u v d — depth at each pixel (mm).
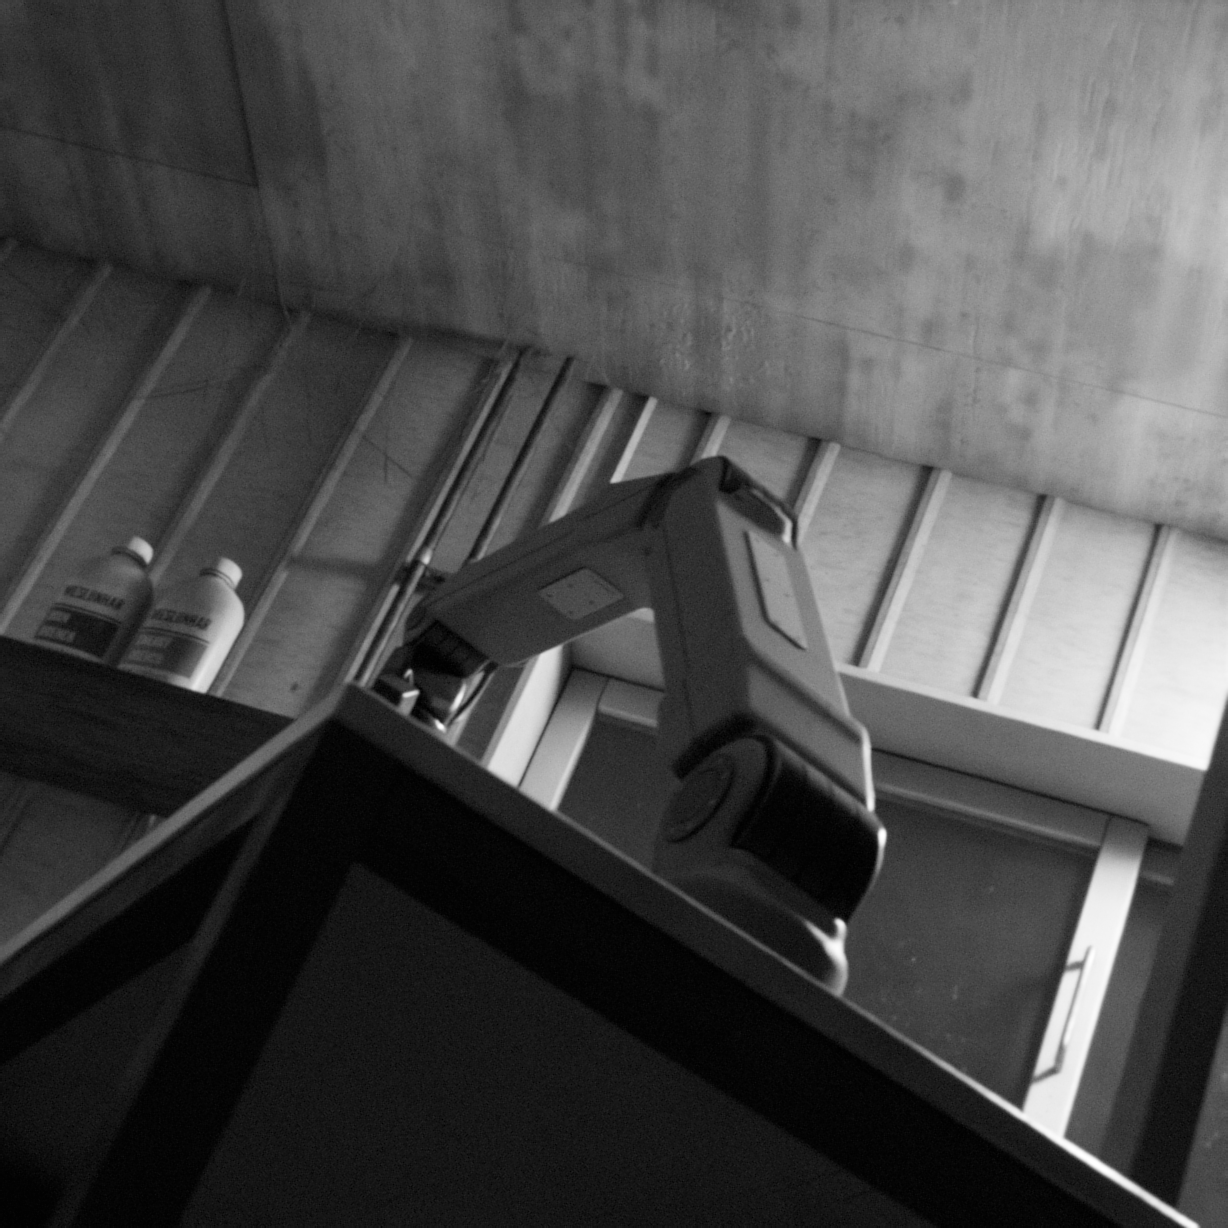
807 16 2390
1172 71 2298
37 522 2812
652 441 2852
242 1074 803
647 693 2786
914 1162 917
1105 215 2454
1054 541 2756
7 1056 1122
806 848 1255
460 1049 1028
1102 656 2668
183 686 2502
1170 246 2456
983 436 2748
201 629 2538
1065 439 2709
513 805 885
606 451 2846
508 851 879
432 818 869
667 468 2829
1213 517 2724
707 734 1318
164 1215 775
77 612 2561
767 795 1249
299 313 2971
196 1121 790
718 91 2498
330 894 839
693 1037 892
